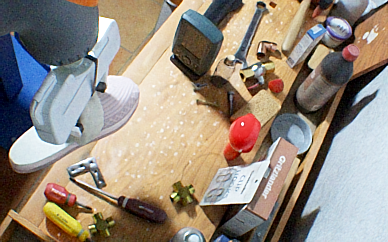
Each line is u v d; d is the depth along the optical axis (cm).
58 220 75.1
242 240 91.2
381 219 59.8
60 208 76.5
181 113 95.0
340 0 122.4
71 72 55.3
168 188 87.2
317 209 89.2
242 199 77.2
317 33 98.8
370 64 102.6
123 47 196.0
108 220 78.7
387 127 77.7
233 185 82.9
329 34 118.5
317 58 115.2
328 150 106.6
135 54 196.4
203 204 86.4
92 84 60.6
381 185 65.8
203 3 109.9
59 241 76.0
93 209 80.7
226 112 98.6
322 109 113.0
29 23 42.2
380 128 81.4
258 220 77.4
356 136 92.8
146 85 95.2
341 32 118.6
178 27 90.8
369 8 128.4
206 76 100.9
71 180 81.5
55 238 76.0
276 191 78.3
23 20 41.4
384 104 86.3
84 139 64.9
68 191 80.5
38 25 43.0
